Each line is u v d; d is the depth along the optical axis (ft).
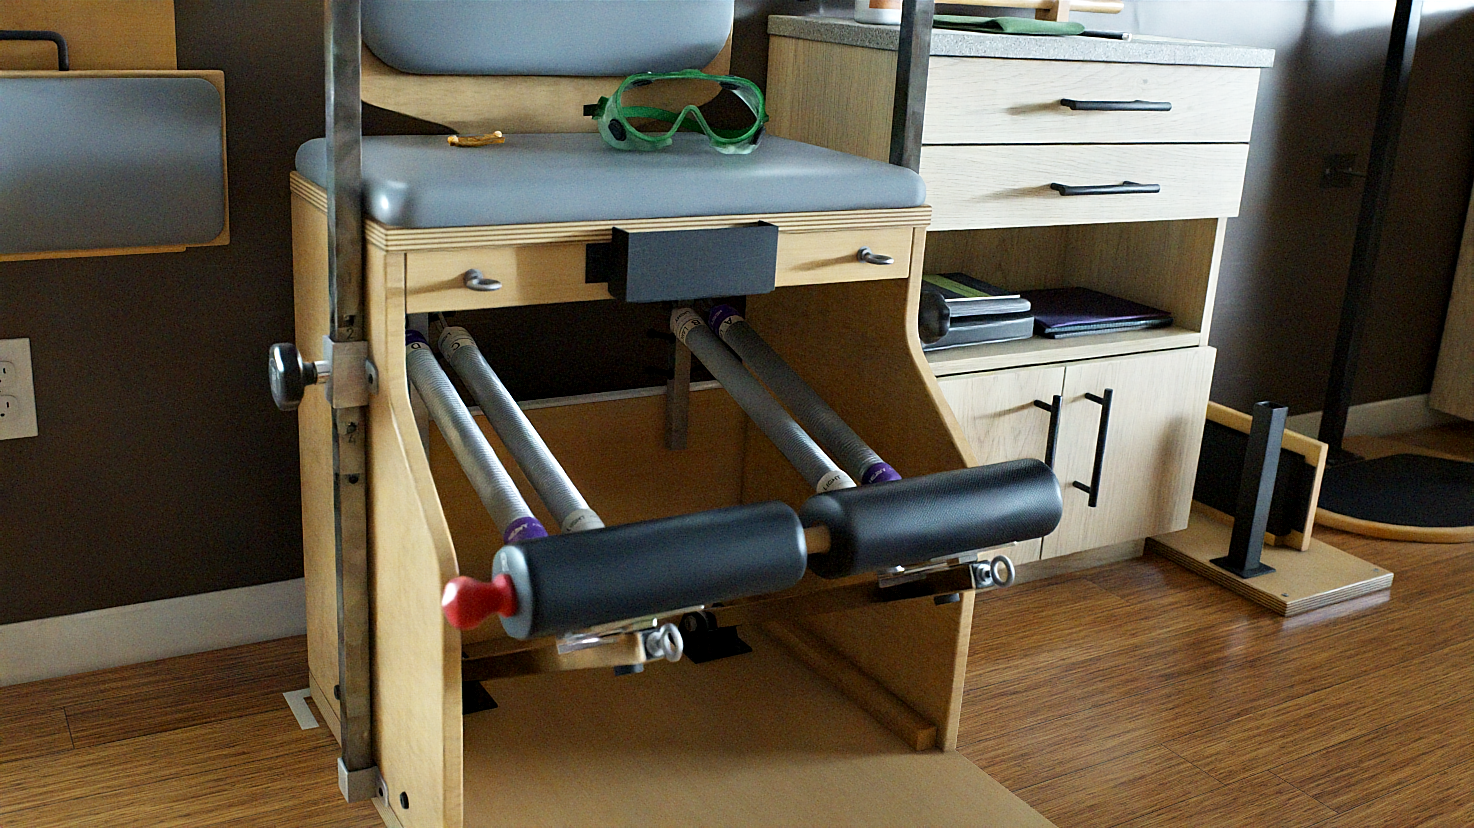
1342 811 4.972
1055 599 6.600
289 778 4.803
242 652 5.638
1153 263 6.862
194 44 4.993
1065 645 6.142
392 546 4.107
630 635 3.621
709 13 5.240
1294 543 7.157
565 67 5.031
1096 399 6.208
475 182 3.961
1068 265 7.370
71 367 5.095
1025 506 4.185
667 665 5.471
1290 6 7.828
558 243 4.121
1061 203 5.864
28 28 4.651
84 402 5.155
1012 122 5.603
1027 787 5.030
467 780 4.620
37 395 5.062
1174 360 6.512
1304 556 7.070
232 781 4.761
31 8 4.638
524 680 5.288
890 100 5.438
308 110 5.269
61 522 5.234
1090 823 4.829
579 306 6.095
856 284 5.122
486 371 4.695
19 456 5.089
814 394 4.988
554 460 4.339
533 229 4.066
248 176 5.226
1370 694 5.843
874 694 5.171
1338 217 8.583
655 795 4.605
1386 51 8.374
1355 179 8.564
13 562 5.184
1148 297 6.914
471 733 4.903
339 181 3.939
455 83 4.949
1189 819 4.881
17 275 4.911
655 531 3.621
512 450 4.416
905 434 4.962
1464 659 6.205
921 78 4.859
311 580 5.069
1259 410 6.645
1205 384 6.677
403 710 4.199
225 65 5.069
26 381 5.011
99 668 5.422
